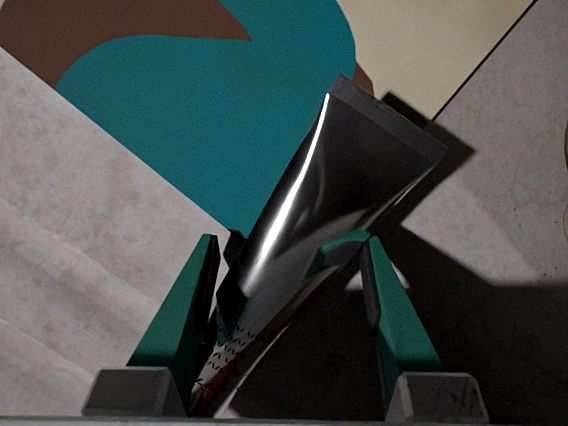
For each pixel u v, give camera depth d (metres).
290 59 0.152
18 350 0.159
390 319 0.114
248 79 0.151
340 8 0.152
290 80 0.153
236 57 0.149
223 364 0.141
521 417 0.189
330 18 0.152
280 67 0.152
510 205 0.176
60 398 0.160
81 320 0.158
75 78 0.143
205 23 0.147
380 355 0.122
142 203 0.156
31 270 0.153
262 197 0.157
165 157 0.150
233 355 0.140
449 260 0.175
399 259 0.172
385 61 0.157
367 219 0.134
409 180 0.132
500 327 0.182
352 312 0.172
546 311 0.184
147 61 0.146
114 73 0.145
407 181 0.132
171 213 0.157
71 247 0.156
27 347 0.160
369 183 0.131
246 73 0.151
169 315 0.115
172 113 0.149
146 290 0.160
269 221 0.134
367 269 0.134
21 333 0.158
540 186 0.177
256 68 0.151
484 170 0.172
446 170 0.170
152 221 0.157
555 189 0.178
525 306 0.183
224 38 0.148
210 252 0.140
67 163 0.150
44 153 0.149
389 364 0.110
